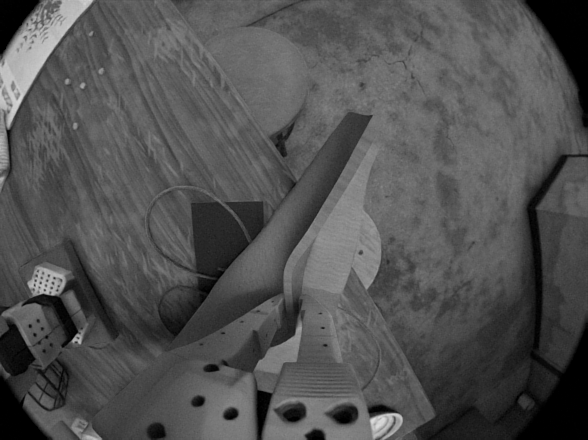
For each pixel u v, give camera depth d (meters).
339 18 0.822
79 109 0.184
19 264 0.204
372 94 0.886
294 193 0.166
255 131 0.202
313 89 0.872
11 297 0.210
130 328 0.225
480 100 0.911
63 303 0.152
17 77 0.159
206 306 0.146
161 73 0.187
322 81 0.868
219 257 0.211
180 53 0.185
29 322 0.107
